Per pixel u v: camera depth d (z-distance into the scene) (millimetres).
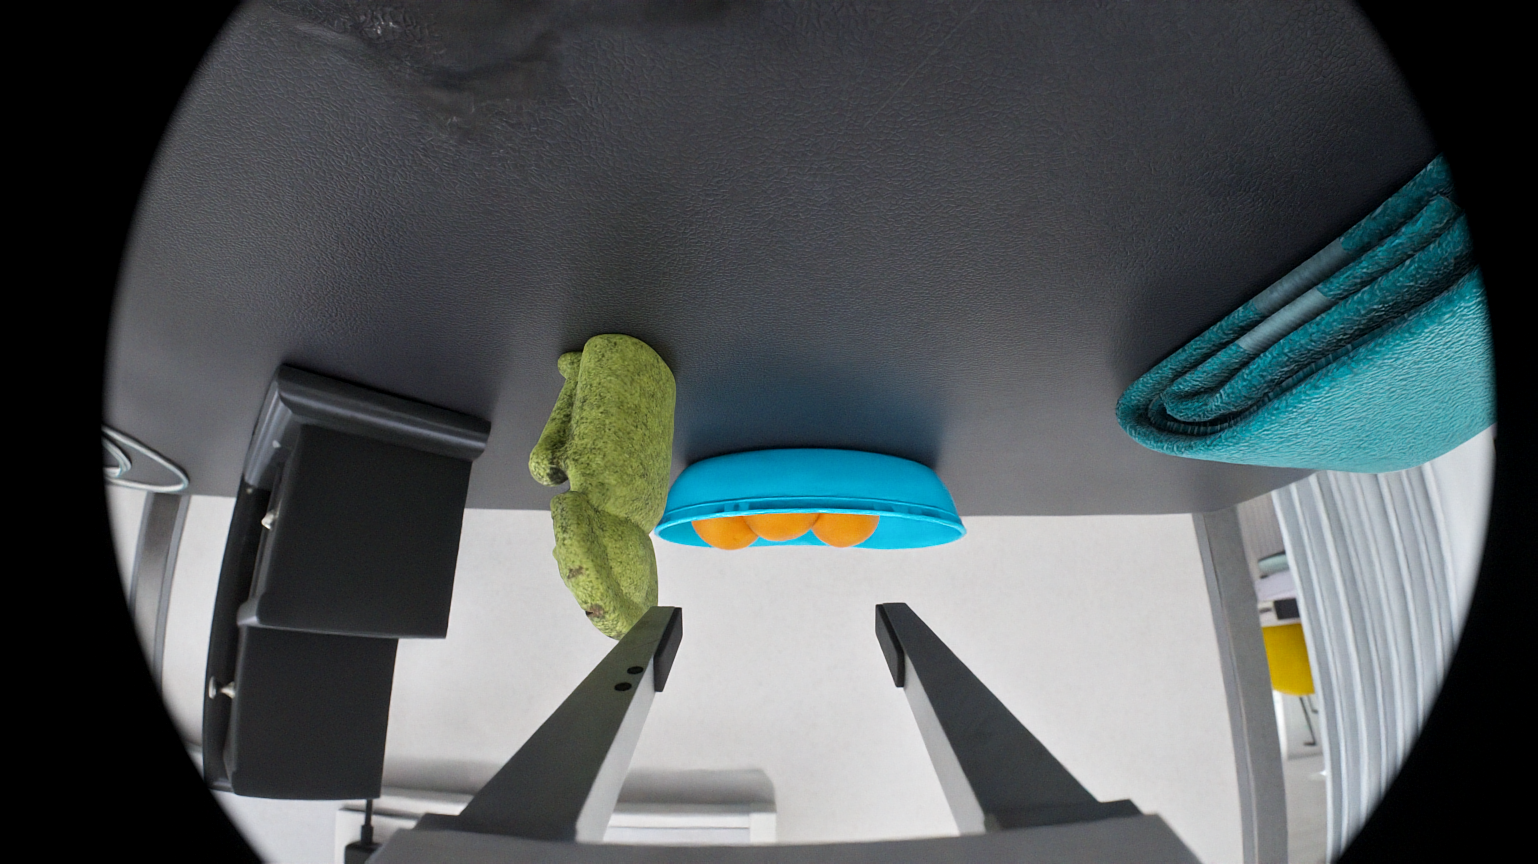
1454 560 409
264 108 131
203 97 123
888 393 295
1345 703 516
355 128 141
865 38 125
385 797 476
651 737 560
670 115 143
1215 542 671
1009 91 137
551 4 116
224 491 474
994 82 134
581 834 84
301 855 443
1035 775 93
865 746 570
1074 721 590
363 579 273
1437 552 434
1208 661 621
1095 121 144
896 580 634
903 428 338
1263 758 578
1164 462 405
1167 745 585
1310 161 150
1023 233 185
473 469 409
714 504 343
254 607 247
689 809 510
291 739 294
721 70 132
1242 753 581
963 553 651
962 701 118
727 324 234
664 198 170
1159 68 128
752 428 338
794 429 340
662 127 147
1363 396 184
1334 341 187
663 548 630
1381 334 161
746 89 137
